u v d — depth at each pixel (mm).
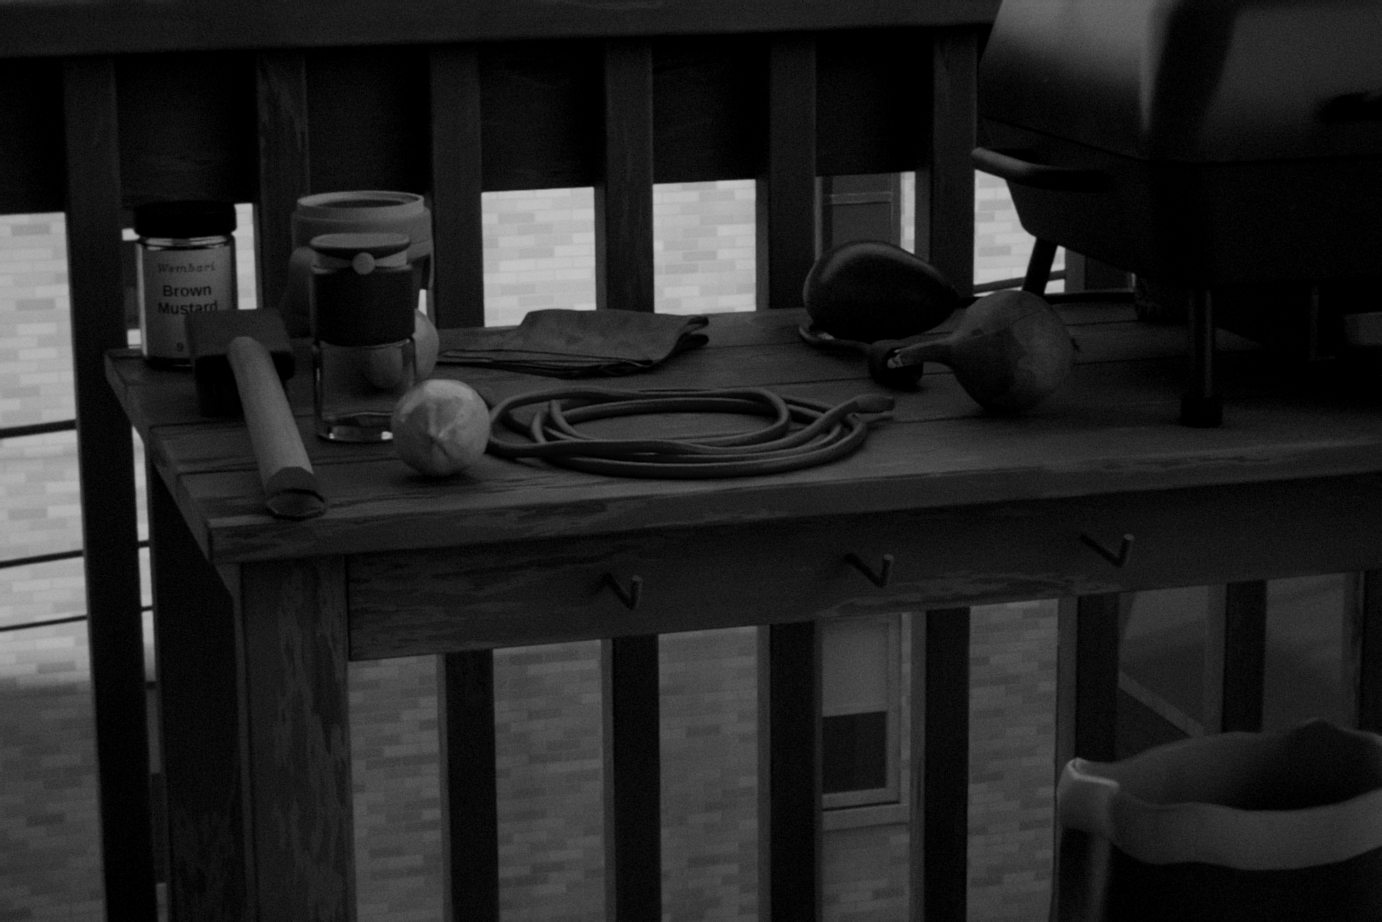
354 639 1628
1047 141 1879
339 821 1637
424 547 1589
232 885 2076
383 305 1726
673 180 2207
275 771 1621
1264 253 1766
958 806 2339
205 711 2044
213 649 2036
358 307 1722
